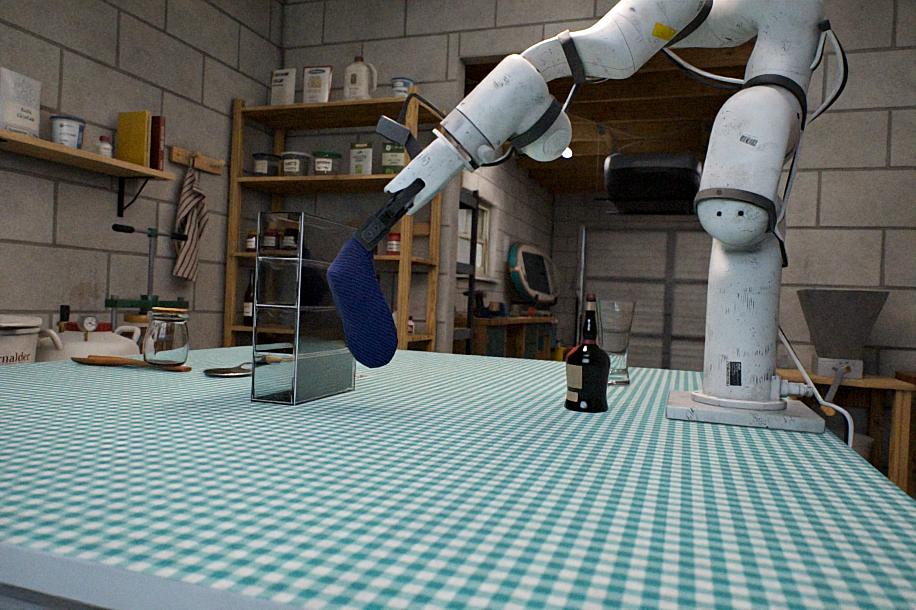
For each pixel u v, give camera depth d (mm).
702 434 788
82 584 349
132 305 2255
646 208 6293
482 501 483
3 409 743
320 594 321
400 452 624
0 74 1959
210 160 2914
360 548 382
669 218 9257
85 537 379
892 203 2493
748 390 899
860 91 2530
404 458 602
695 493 530
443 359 1633
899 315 2482
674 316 9175
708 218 864
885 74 2503
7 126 1969
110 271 2473
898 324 2483
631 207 6298
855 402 2471
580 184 8752
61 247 2282
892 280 2490
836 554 408
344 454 606
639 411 944
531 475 563
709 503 504
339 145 3280
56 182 2253
